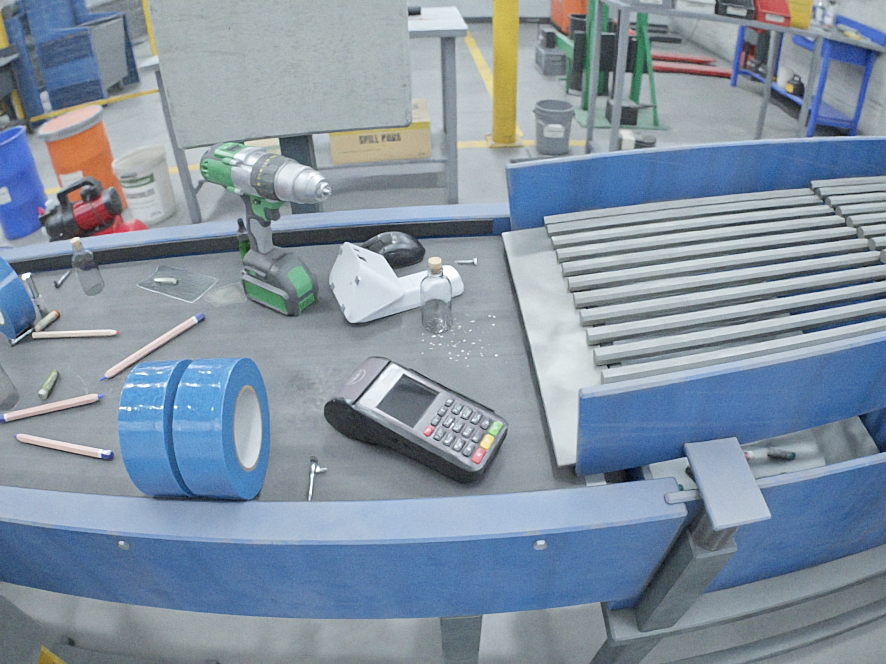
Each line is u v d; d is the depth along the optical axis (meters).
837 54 3.276
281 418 0.623
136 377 0.481
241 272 0.781
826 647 1.047
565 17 6.058
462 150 3.353
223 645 1.171
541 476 0.552
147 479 0.465
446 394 0.580
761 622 1.140
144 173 2.633
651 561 0.527
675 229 0.792
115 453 0.580
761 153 0.784
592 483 0.541
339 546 0.468
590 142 3.133
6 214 2.749
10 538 0.488
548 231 0.834
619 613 0.642
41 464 0.562
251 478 0.518
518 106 4.018
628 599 0.626
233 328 0.749
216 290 0.821
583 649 1.154
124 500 0.492
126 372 0.686
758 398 0.472
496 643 1.183
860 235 0.701
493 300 0.777
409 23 2.320
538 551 0.489
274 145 2.654
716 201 0.833
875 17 3.133
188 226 0.914
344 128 0.861
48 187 3.462
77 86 4.861
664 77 4.843
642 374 0.587
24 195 2.766
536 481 0.548
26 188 2.764
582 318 0.671
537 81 4.576
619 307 0.670
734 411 0.481
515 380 0.658
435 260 0.675
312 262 0.868
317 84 0.810
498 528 0.471
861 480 0.497
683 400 0.465
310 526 0.477
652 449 0.509
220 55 0.765
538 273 0.777
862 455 0.691
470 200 2.833
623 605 0.638
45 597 1.215
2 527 0.472
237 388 0.498
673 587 0.528
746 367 0.445
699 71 4.951
